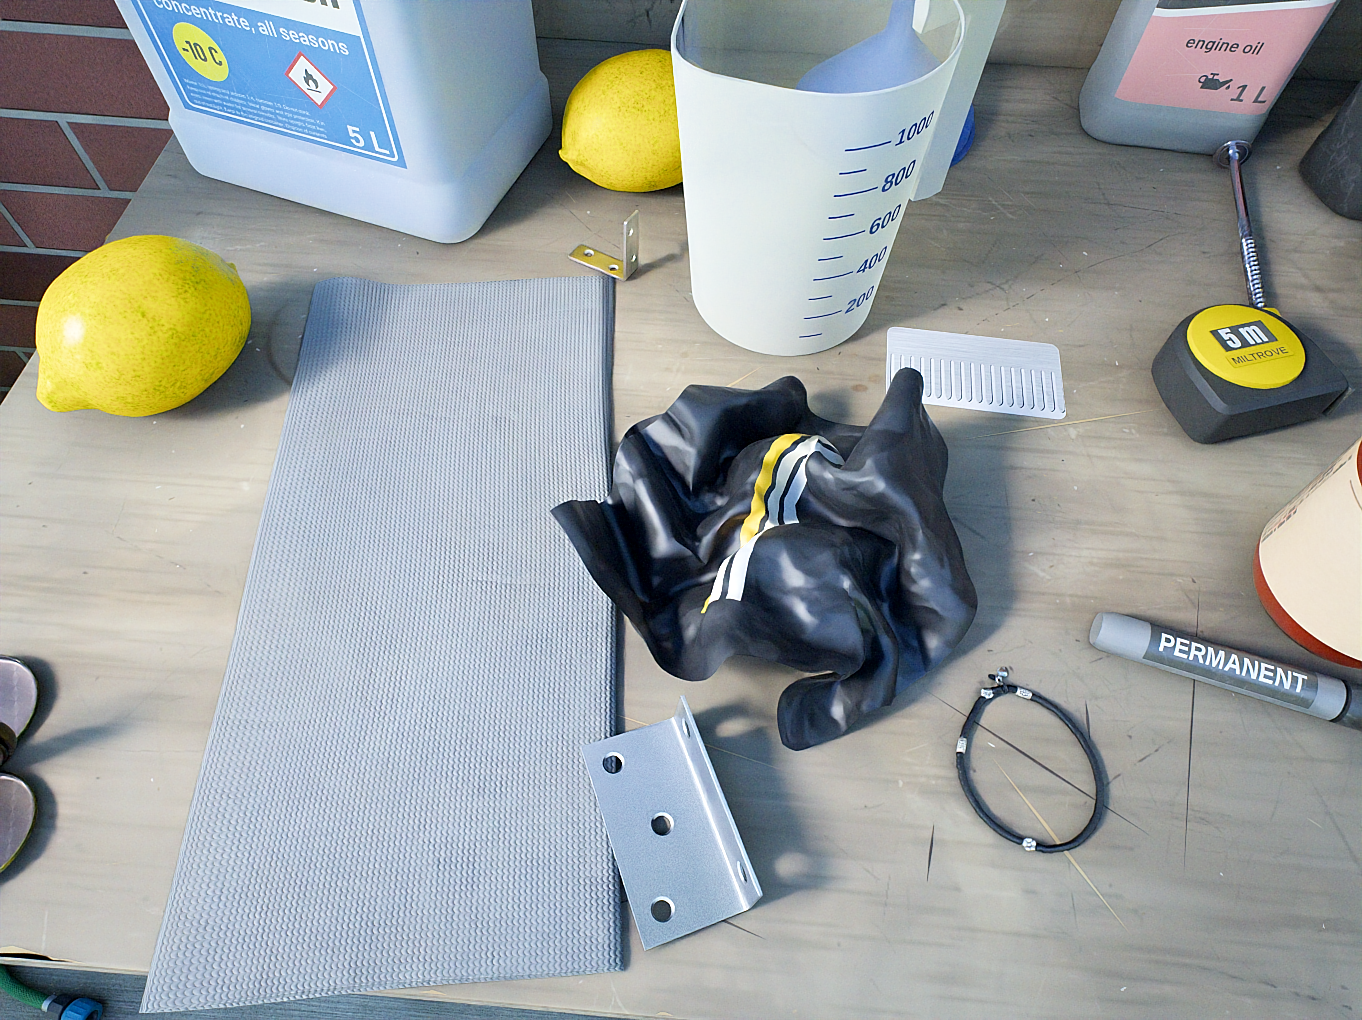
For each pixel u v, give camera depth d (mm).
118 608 377
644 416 437
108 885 318
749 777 342
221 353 414
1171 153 555
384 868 320
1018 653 371
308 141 474
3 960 307
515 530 398
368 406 435
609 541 380
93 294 380
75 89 715
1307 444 433
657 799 333
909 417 371
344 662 363
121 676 361
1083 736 350
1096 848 329
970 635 375
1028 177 541
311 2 402
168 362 394
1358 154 503
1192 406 420
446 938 307
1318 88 594
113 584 383
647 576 375
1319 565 340
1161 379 439
